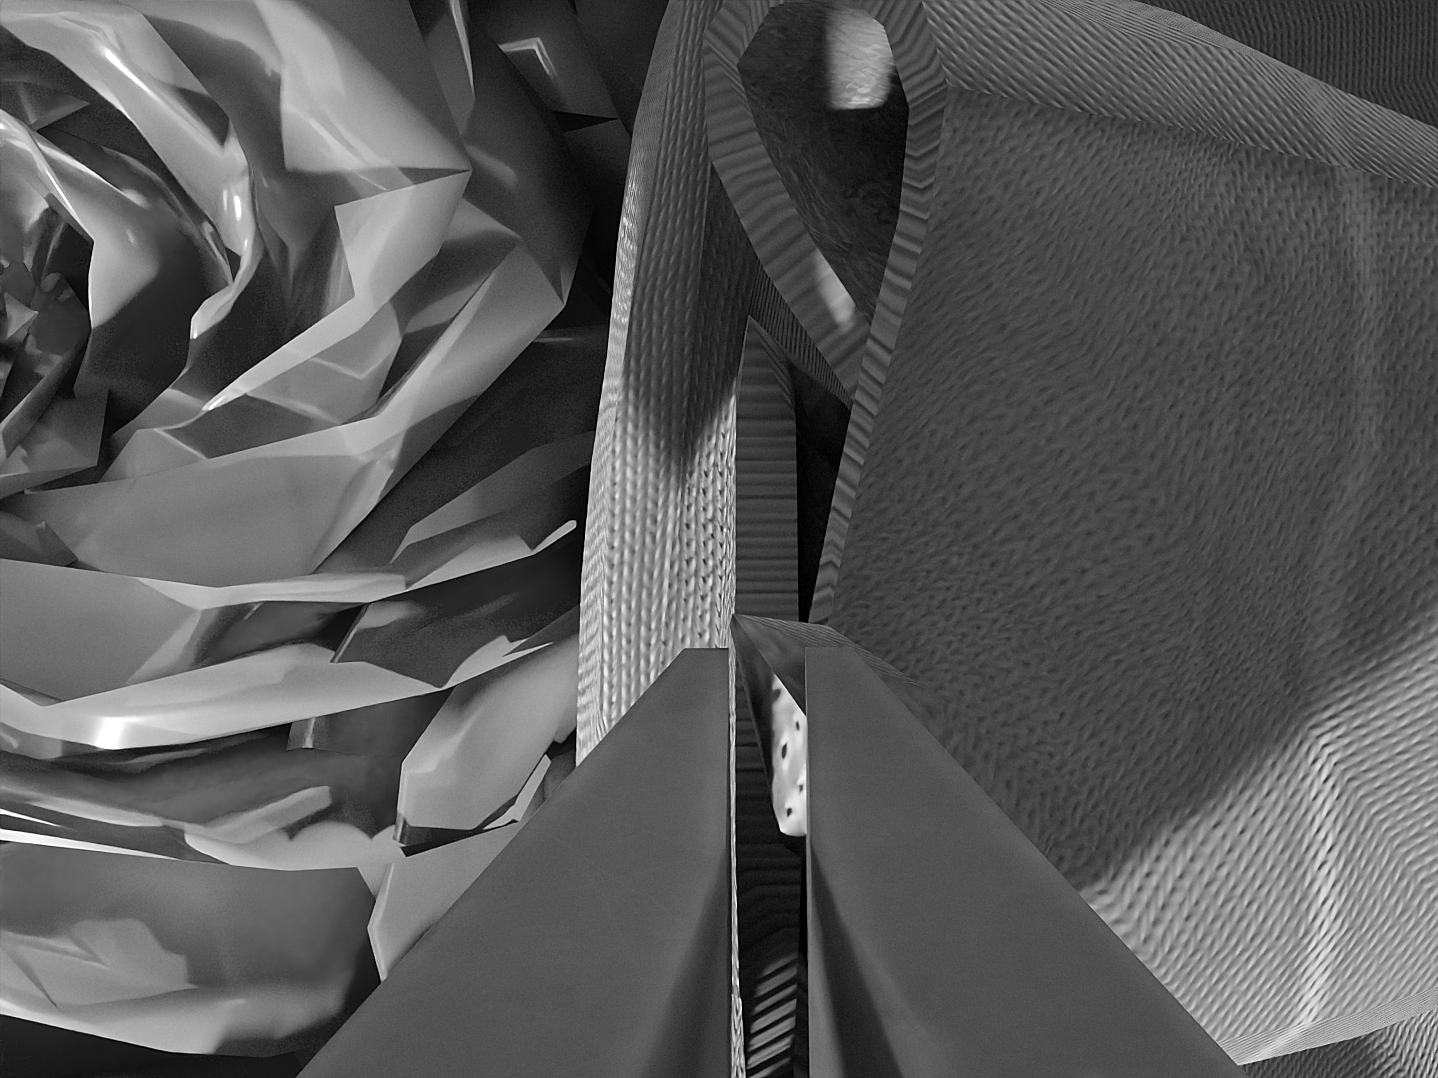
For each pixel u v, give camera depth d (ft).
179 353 0.526
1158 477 0.425
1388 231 0.441
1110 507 0.423
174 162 0.519
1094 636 0.423
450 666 0.497
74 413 0.518
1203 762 0.428
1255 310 0.430
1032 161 0.413
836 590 0.418
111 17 0.504
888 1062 0.324
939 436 0.417
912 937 0.341
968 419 0.417
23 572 0.493
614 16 0.841
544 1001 0.330
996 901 0.348
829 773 0.376
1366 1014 0.448
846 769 0.377
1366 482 0.437
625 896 0.350
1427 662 0.441
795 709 0.406
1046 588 0.422
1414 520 0.440
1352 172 0.440
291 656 0.503
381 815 0.498
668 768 0.378
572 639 0.512
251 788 0.493
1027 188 0.413
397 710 0.507
